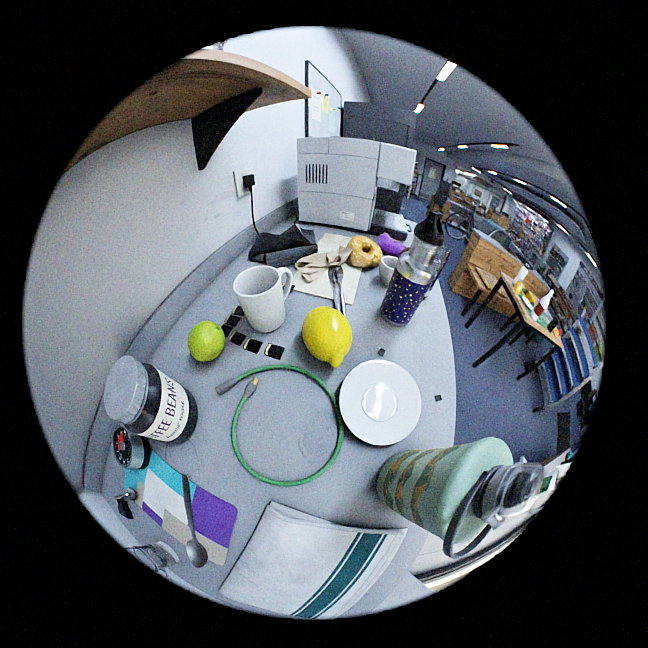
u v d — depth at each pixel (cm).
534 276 94.9
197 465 17.0
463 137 157.8
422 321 33.8
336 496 15.9
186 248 32.0
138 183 13.7
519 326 67.8
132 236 18.0
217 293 39.0
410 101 109.0
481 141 117.0
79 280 9.3
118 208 12.5
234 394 24.8
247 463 18.5
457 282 168.3
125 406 10.0
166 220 24.0
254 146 35.3
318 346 24.2
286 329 32.6
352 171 42.4
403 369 25.3
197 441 19.4
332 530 11.9
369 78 70.2
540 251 174.0
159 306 28.6
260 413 23.2
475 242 127.7
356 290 39.2
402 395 23.7
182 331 32.0
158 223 22.5
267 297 25.5
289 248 46.7
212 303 36.9
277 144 43.5
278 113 33.3
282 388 25.8
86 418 9.4
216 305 36.5
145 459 13.9
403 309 28.8
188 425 18.8
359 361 28.6
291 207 69.7
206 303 37.0
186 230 30.1
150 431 12.4
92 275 11.9
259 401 24.4
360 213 53.0
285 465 18.7
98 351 15.0
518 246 367.6
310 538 11.1
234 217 43.3
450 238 302.6
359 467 18.4
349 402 23.1
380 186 50.0
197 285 37.3
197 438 19.7
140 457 13.0
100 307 14.9
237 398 24.4
